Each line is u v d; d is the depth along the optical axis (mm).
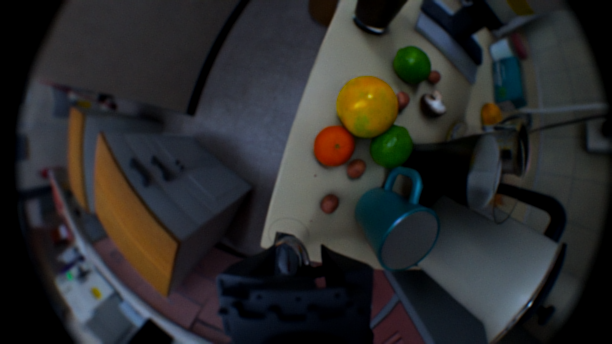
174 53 595
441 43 179
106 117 426
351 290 64
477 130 154
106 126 441
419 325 127
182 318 370
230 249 1170
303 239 216
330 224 215
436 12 162
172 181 538
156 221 332
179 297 476
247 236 1161
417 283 229
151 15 300
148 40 374
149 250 340
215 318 479
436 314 137
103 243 350
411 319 149
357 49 191
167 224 362
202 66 905
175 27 490
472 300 68
